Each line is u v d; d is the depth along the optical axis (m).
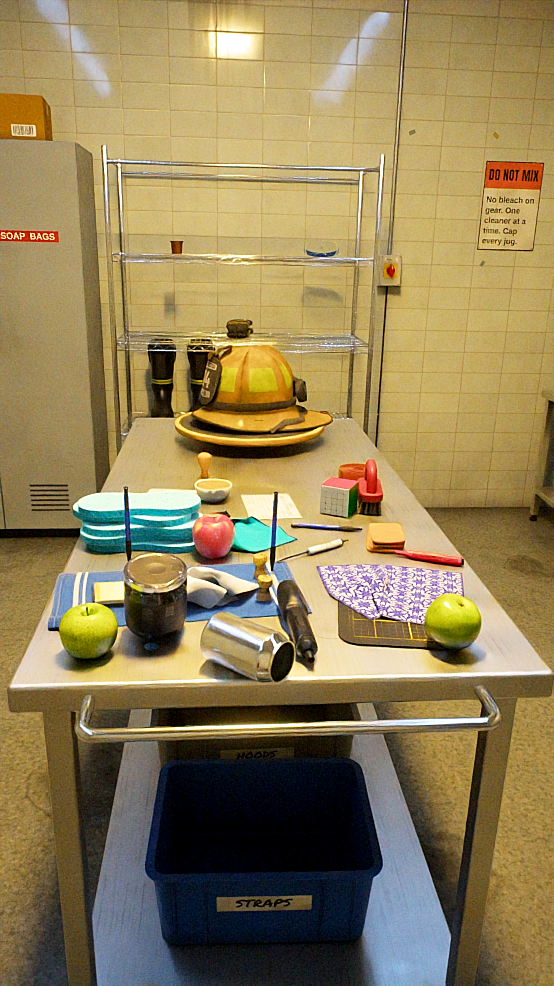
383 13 3.376
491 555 3.558
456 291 3.814
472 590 1.176
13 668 2.521
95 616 0.939
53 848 1.776
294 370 3.882
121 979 1.201
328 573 1.222
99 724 2.238
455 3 3.387
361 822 1.351
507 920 1.613
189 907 1.224
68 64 3.342
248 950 1.256
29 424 3.411
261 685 0.919
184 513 1.300
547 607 3.047
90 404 3.404
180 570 0.987
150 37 3.334
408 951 1.261
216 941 1.259
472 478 4.163
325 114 3.494
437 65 3.464
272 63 3.406
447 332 3.881
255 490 1.636
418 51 3.439
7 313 3.244
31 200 3.103
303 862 1.403
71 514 3.570
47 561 3.374
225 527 1.246
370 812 1.337
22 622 2.828
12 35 3.289
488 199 3.674
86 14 3.285
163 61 3.369
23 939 1.542
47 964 1.490
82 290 3.237
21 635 2.734
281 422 1.954
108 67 3.359
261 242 3.661
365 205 3.642
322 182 3.591
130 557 1.234
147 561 1.001
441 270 3.774
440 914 1.333
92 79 3.370
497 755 1.024
